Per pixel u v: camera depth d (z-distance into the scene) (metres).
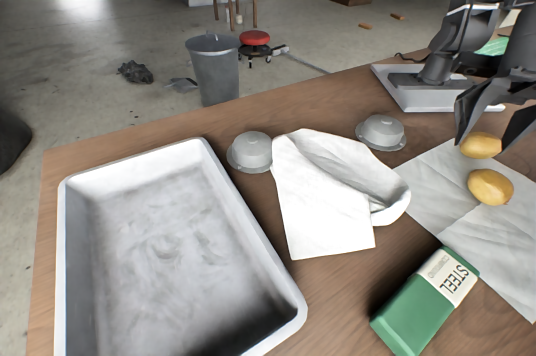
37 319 0.241
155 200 0.340
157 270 0.273
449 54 0.513
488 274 0.278
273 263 0.239
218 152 0.415
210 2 4.431
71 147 0.418
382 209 0.321
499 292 0.265
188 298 0.254
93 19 3.737
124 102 2.115
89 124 1.888
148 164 0.354
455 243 0.303
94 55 2.799
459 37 0.459
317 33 3.456
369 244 0.288
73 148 0.416
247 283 0.265
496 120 0.496
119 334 0.231
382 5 4.635
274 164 0.365
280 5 4.510
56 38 3.153
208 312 0.245
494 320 0.247
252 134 0.399
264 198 0.349
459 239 0.307
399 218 0.329
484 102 0.349
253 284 0.265
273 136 0.448
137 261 0.280
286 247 0.298
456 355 0.227
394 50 3.056
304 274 0.276
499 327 0.243
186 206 0.334
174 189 0.354
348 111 0.510
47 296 0.256
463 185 0.370
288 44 3.140
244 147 0.378
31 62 2.642
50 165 0.387
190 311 0.246
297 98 0.543
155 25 3.585
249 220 0.272
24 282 1.078
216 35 1.704
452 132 0.465
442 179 0.378
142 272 0.271
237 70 1.887
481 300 0.260
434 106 0.507
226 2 4.561
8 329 0.956
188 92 2.252
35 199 1.389
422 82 0.559
